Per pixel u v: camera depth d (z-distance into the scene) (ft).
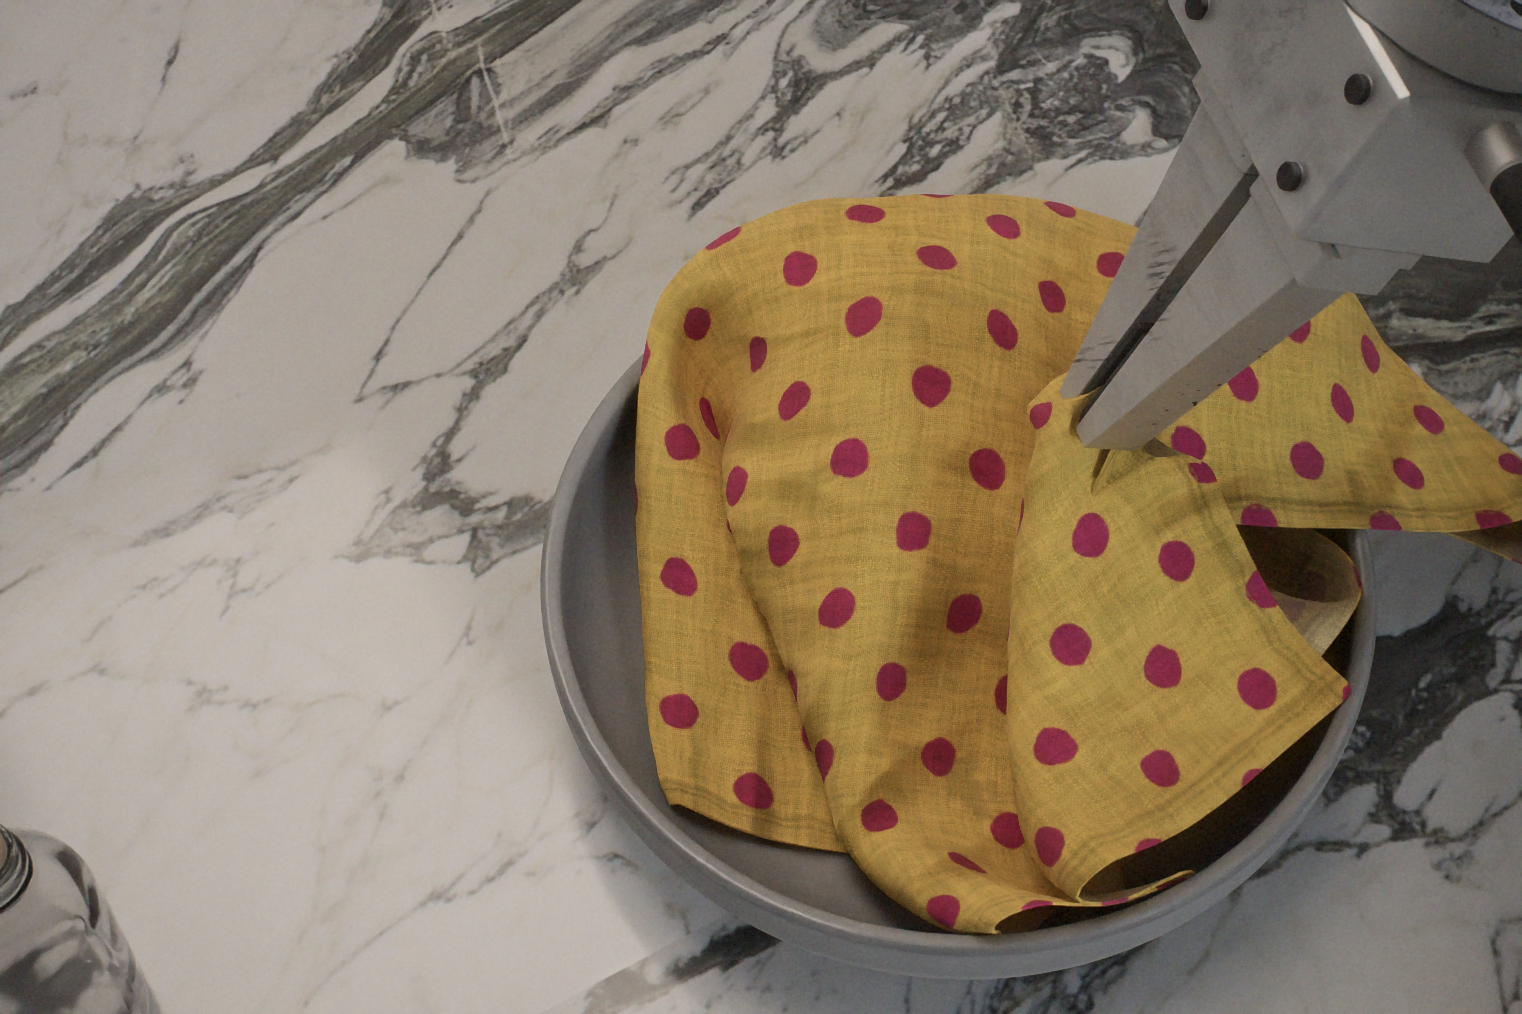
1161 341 1.960
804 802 2.173
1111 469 2.065
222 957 2.151
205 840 2.208
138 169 2.604
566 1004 2.125
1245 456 2.164
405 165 2.602
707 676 2.213
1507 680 2.274
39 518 2.383
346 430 2.431
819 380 2.169
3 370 2.473
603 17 2.706
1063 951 2.002
